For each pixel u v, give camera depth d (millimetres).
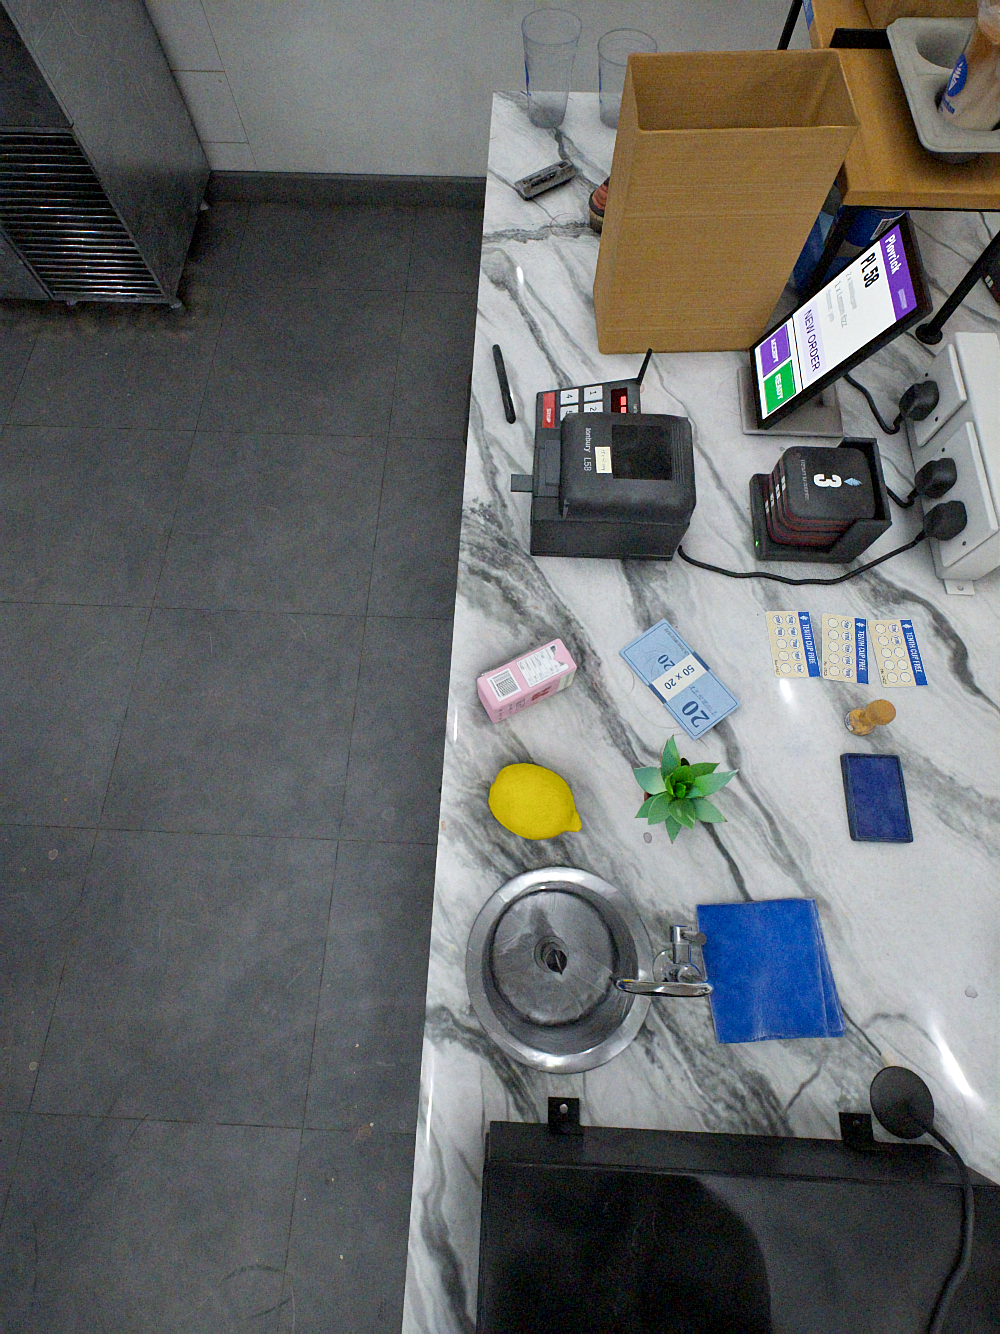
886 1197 515
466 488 857
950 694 758
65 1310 1287
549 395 881
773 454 872
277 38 1890
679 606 798
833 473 753
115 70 1705
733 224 753
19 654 1757
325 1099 1405
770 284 830
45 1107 1403
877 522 725
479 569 817
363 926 1522
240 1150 1375
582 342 939
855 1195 515
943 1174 541
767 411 840
